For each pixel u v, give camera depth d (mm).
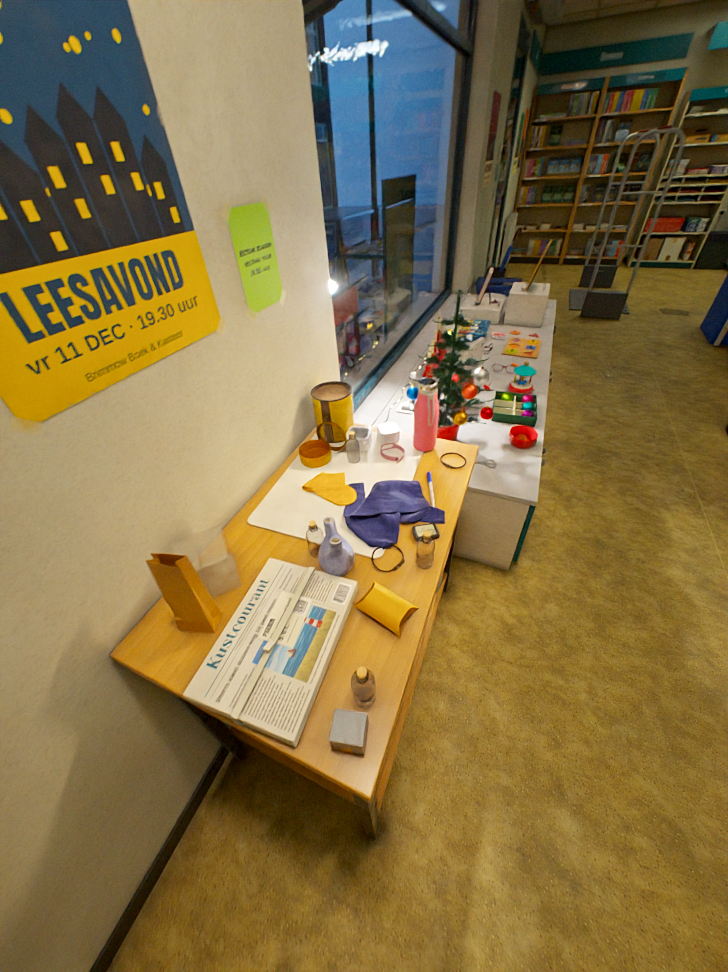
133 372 642
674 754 1148
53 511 572
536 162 5348
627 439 2372
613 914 916
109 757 772
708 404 2633
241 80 719
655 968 853
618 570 1651
